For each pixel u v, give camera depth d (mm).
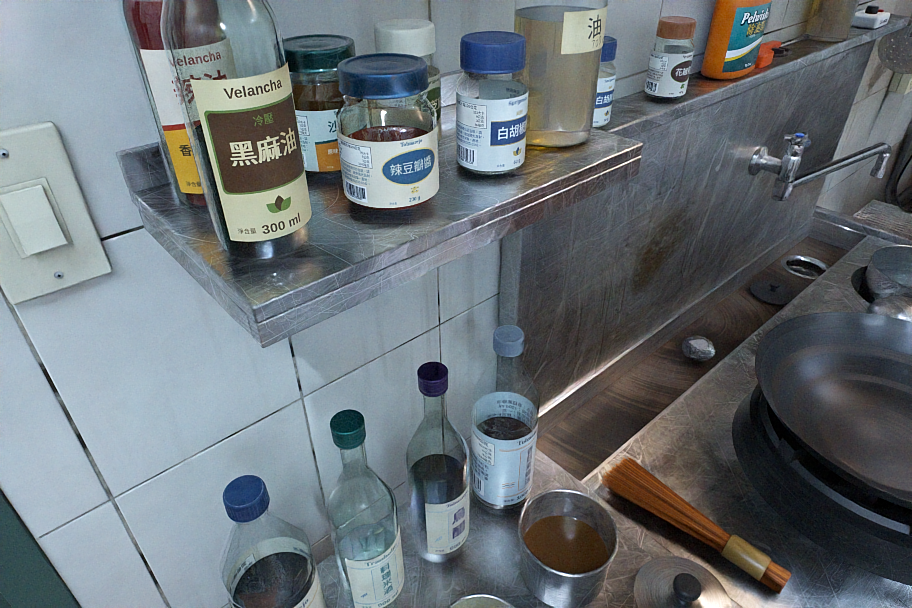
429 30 471
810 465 963
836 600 744
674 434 967
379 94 374
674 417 998
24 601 550
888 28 1236
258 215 347
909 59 1380
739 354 1128
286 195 351
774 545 806
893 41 1379
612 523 700
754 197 1247
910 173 2350
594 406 1097
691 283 1217
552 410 1025
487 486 771
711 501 863
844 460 870
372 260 377
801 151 1099
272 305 341
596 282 949
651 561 668
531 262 806
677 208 1030
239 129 318
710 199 1105
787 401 922
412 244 394
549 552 721
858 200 1987
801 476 825
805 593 752
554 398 1024
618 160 517
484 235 439
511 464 739
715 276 1291
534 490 833
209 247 387
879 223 1756
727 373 1085
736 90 903
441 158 507
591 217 858
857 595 749
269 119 324
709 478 896
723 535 785
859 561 779
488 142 454
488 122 445
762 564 752
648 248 1021
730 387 1055
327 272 361
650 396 1117
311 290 355
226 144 322
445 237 412
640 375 1164
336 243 390
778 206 1370
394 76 369
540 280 839
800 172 1372
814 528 810
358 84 373
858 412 950
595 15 468
